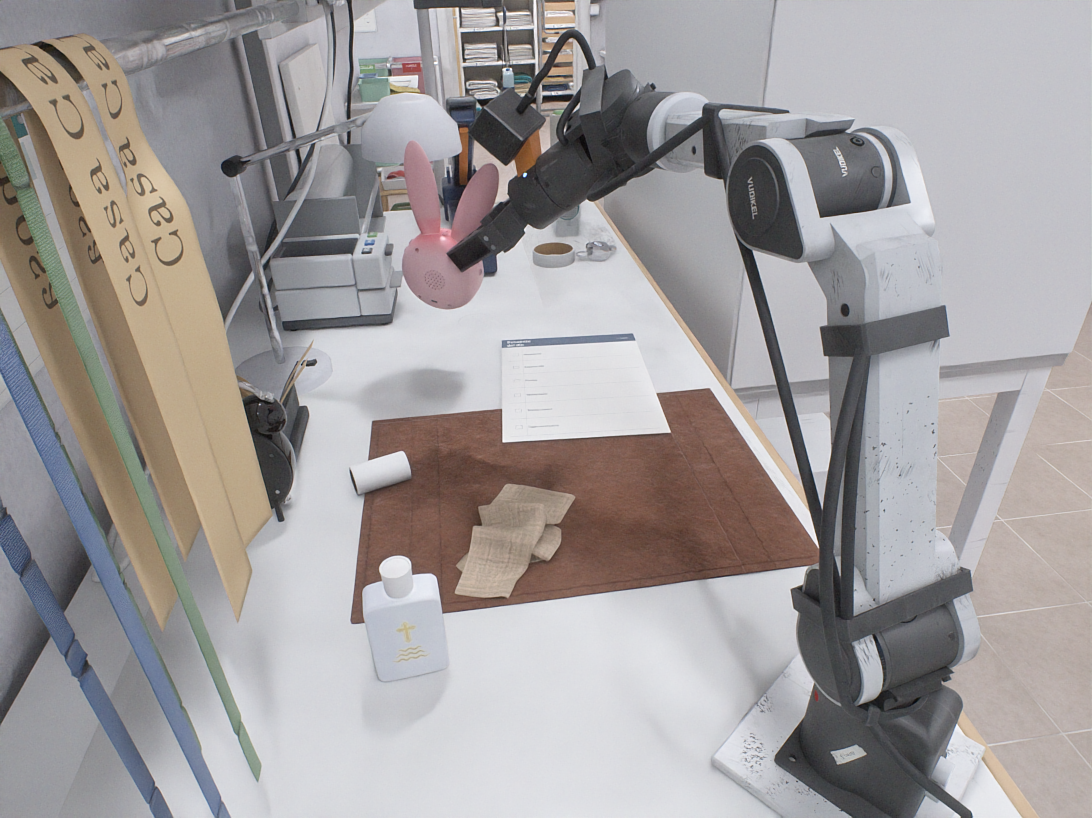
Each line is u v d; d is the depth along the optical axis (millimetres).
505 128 643
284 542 762
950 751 531
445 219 1723
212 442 438
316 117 2212
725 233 1116
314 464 882
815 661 466
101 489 373
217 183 1326
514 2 8452
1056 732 1535
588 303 1273
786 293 1105
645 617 661
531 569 715
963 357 1222
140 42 407
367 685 607
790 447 1823
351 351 1140
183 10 1236
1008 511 2141
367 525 778
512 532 710
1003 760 1485
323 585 707
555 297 1300
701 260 1233
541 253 1481
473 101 1269
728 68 1040
